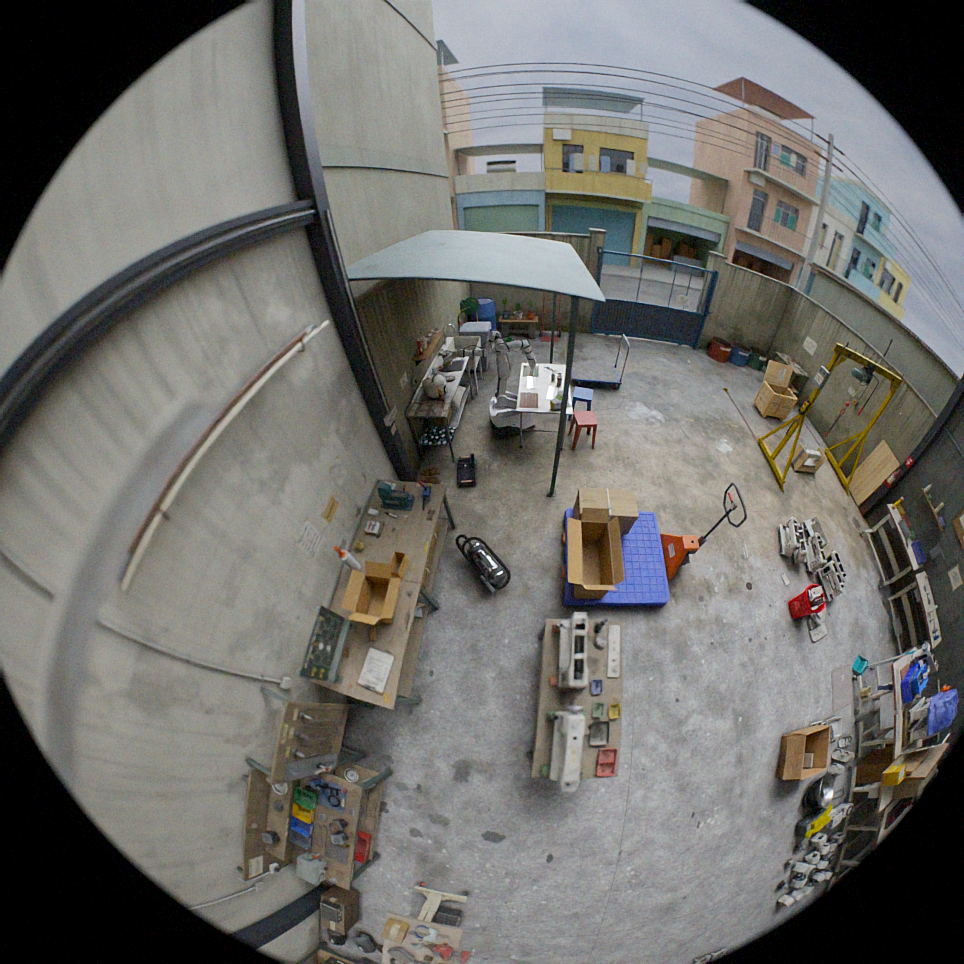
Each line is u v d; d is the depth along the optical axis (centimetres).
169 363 77.3
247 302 114.1
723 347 555.8
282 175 97.8
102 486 50.1
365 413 262.4
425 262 208.1
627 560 289.8
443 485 287.0
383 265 202.7
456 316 529.4
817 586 210.4
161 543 78.9
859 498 293.5
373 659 184.9
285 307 143.9
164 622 72.9
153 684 55.6
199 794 45.7
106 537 20.4
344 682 172.4
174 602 81.2
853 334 278.4
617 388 505.1
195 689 78.4
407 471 336.3
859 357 196.2
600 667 182.1
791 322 459.6
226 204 74.1
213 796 53.1
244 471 132.5
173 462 32.7
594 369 516.4
